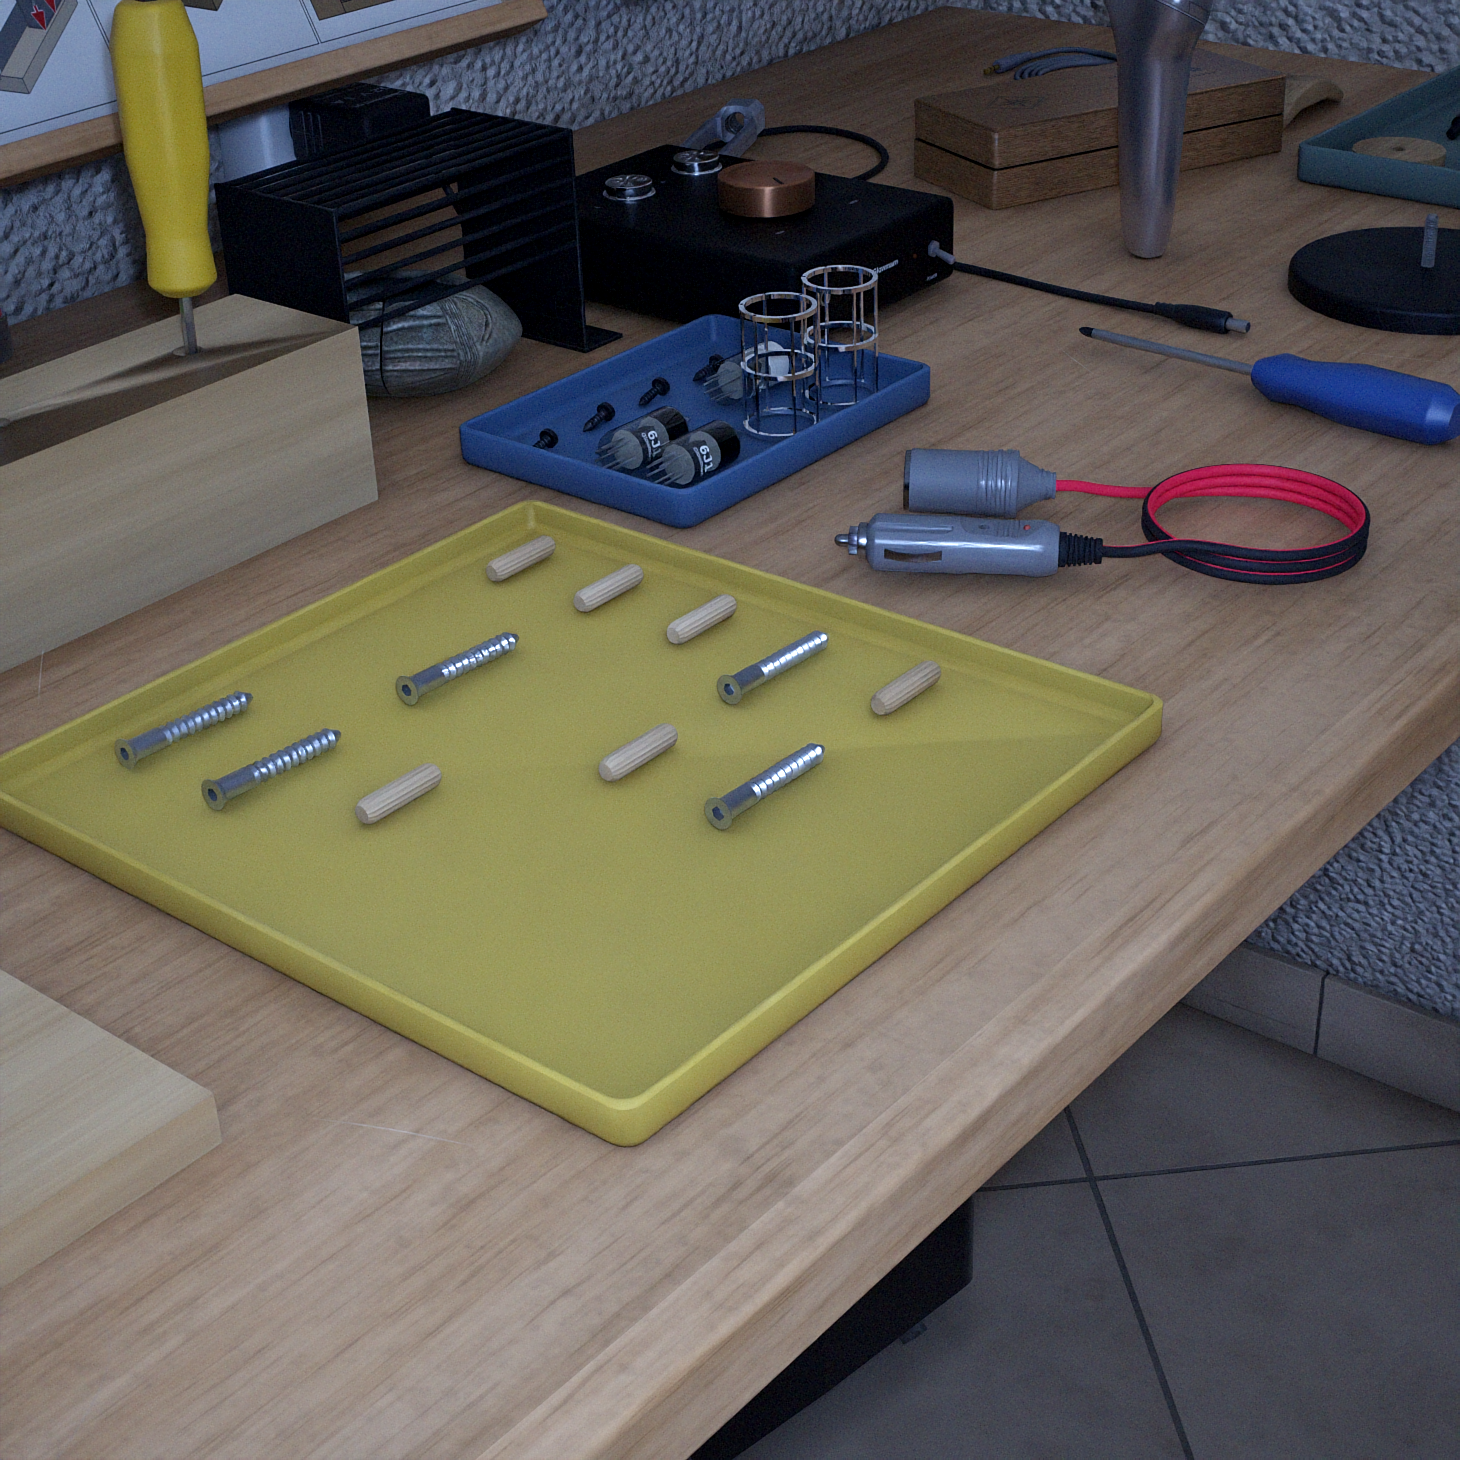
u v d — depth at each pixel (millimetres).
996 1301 1621
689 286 1046
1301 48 1522
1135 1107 1799
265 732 746
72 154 902
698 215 1072
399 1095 586
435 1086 589
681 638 782
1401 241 1102
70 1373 506
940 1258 1530
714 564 820
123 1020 619
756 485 897
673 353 1021
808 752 707
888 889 653
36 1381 504
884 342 1041
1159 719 718
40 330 1103
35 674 795
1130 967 622
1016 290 1094
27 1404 498
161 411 818
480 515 894
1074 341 1033
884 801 694
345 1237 541
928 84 1433
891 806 692
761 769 713
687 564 829
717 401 963
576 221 1014
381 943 640
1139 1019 633
